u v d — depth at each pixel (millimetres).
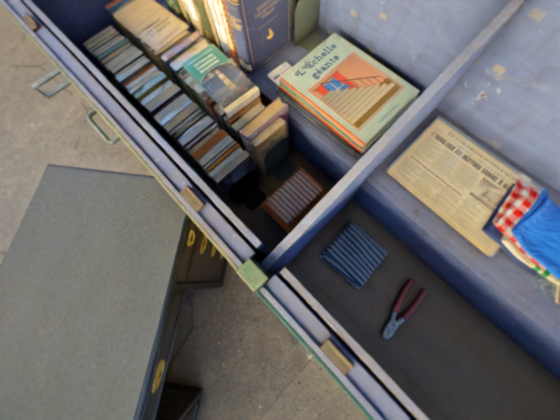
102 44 789
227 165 640
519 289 538
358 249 709
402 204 604
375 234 745
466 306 677
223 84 644
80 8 786
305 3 668
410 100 630
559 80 461
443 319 670
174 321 961
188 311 1563
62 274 904
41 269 913
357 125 614
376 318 678
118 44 782
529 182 606
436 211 591
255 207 785
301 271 723
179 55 718
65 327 851
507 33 467
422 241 631
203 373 1459
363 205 748
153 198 975
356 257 708
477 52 443
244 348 1488
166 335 910
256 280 394
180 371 1467
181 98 712
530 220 547
